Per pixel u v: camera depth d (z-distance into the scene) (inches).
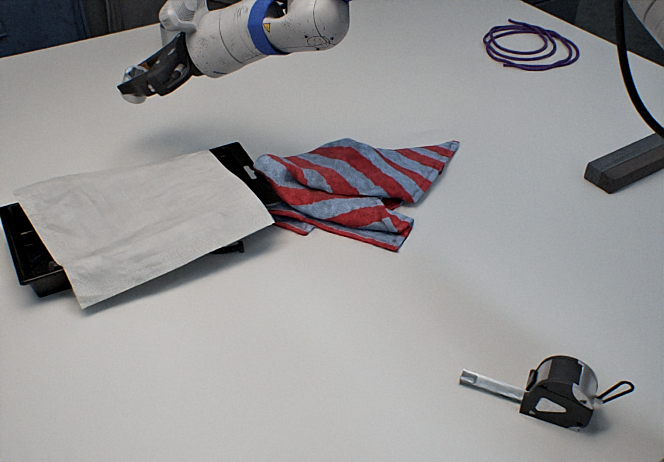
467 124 47.24
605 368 32.43
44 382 31.21
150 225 36.88
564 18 97.24
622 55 24.27
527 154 44.80
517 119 47.80
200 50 36.83
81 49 53.59
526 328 34.07
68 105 47.82
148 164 39.99
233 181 38.42
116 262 34.44
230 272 36.44
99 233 37.43
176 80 37.21
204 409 30.30
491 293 35.74
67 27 61.26
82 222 37.80
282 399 30.75
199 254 35.29
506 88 50.80
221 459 28.59
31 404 30.38
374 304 34.99
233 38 35.91
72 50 53.43
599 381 31.89
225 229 36.10
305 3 33.36
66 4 60.27
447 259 37.51
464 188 42.09
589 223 39.94
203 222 36.03
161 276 36.12
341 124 46.95
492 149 45.14
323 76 51.58
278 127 46.52
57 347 32.64
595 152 45.09
